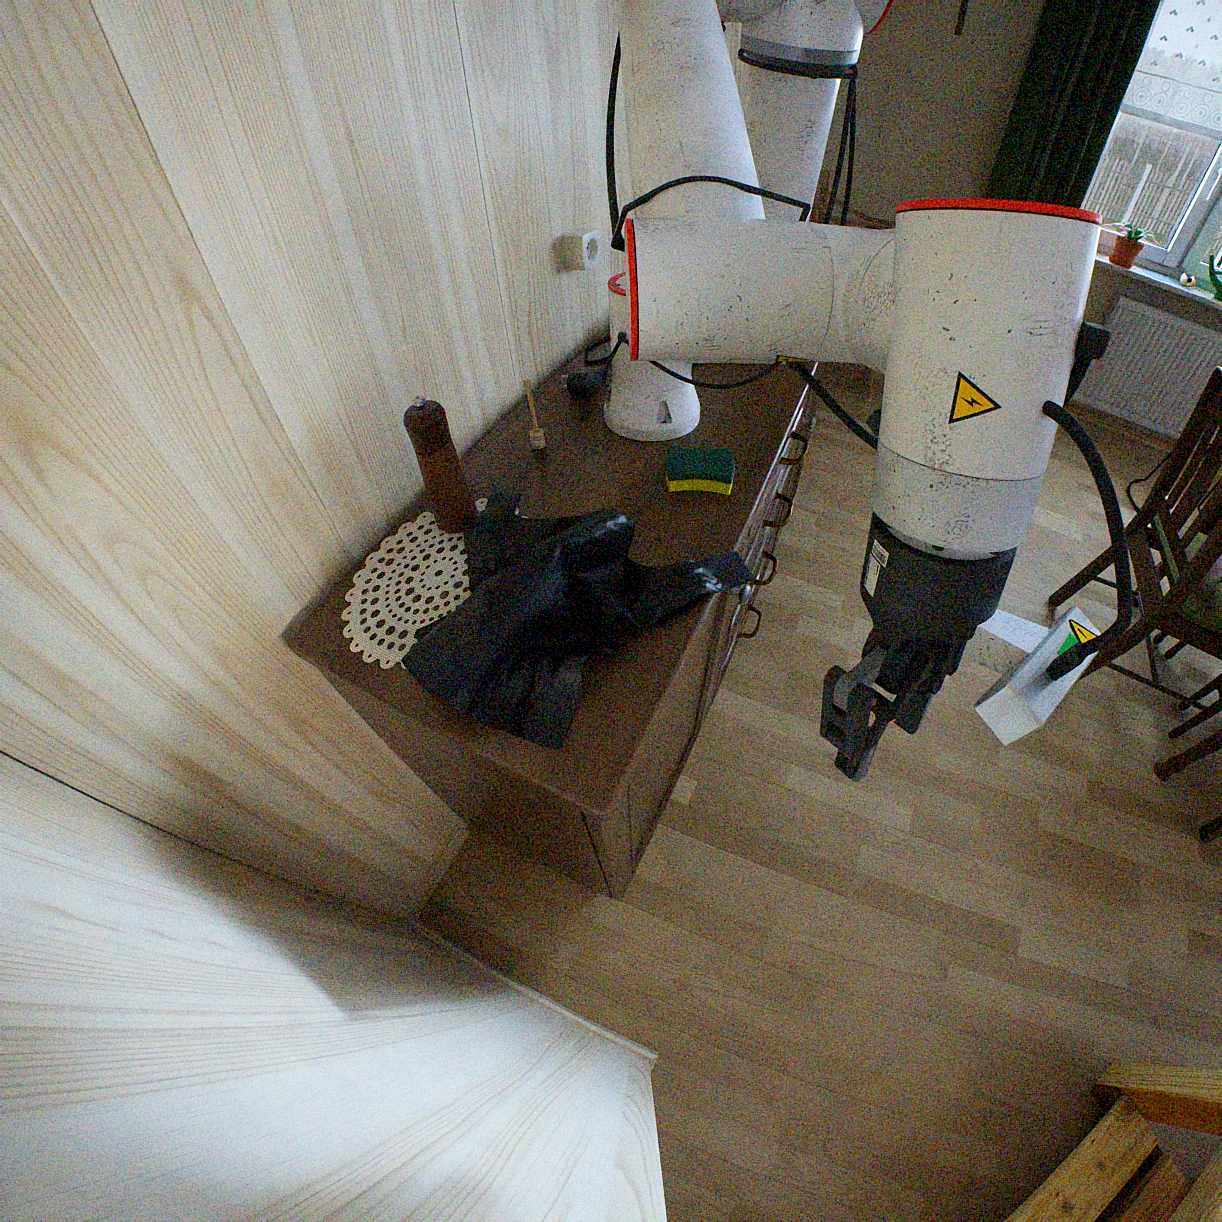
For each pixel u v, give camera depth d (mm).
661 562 603
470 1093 334
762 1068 876
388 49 379
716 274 225
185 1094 152
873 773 1264
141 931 251
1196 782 1119
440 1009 530
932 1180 694
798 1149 768
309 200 398
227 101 289
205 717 497
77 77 200
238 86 290
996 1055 823
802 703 1402
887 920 1040
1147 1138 605
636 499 671
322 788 715
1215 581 943
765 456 720
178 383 365
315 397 507
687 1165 767
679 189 230
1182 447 994
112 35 202
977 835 1133
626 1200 260
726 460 672
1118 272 1675
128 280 293
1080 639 207
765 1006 955
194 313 353
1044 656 199
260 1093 186
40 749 330
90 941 200
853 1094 822
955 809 1182
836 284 225
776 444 738
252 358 421
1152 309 1707
